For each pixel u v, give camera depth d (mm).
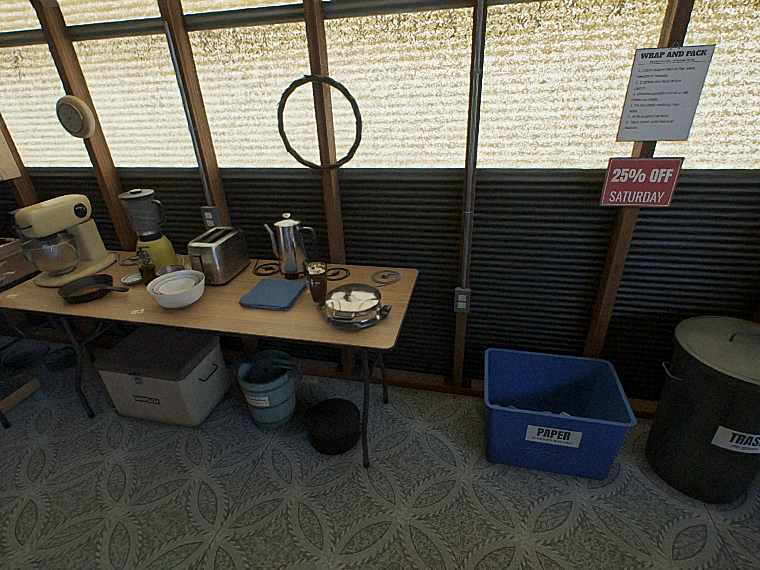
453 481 1707
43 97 2011
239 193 2009
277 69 1686
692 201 1556
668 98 1344
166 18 1608
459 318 1935
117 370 1957
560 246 1753
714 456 1468
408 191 1800
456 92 1574
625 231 1575
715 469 1489
